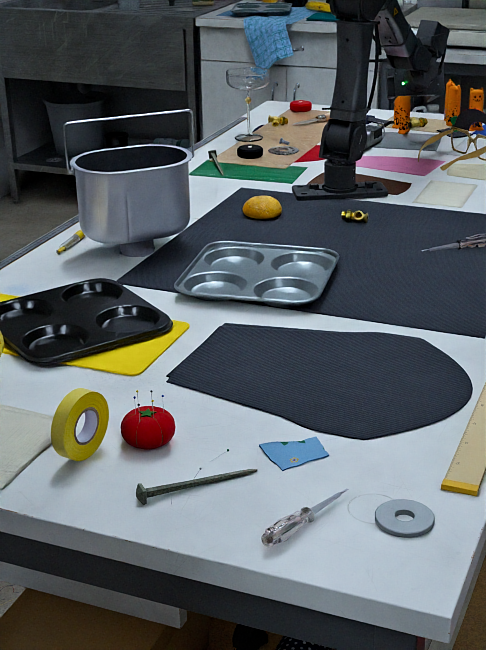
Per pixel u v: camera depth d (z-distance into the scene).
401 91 2.460
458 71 4.061
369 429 1.354
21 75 4.782
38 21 4.643
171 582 1.208
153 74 4.533
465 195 2.208
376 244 1.957
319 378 1.481
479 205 2.152
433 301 1.718
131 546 1.156
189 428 1.368
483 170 2.367
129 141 5.313
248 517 1.189
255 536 1.157
